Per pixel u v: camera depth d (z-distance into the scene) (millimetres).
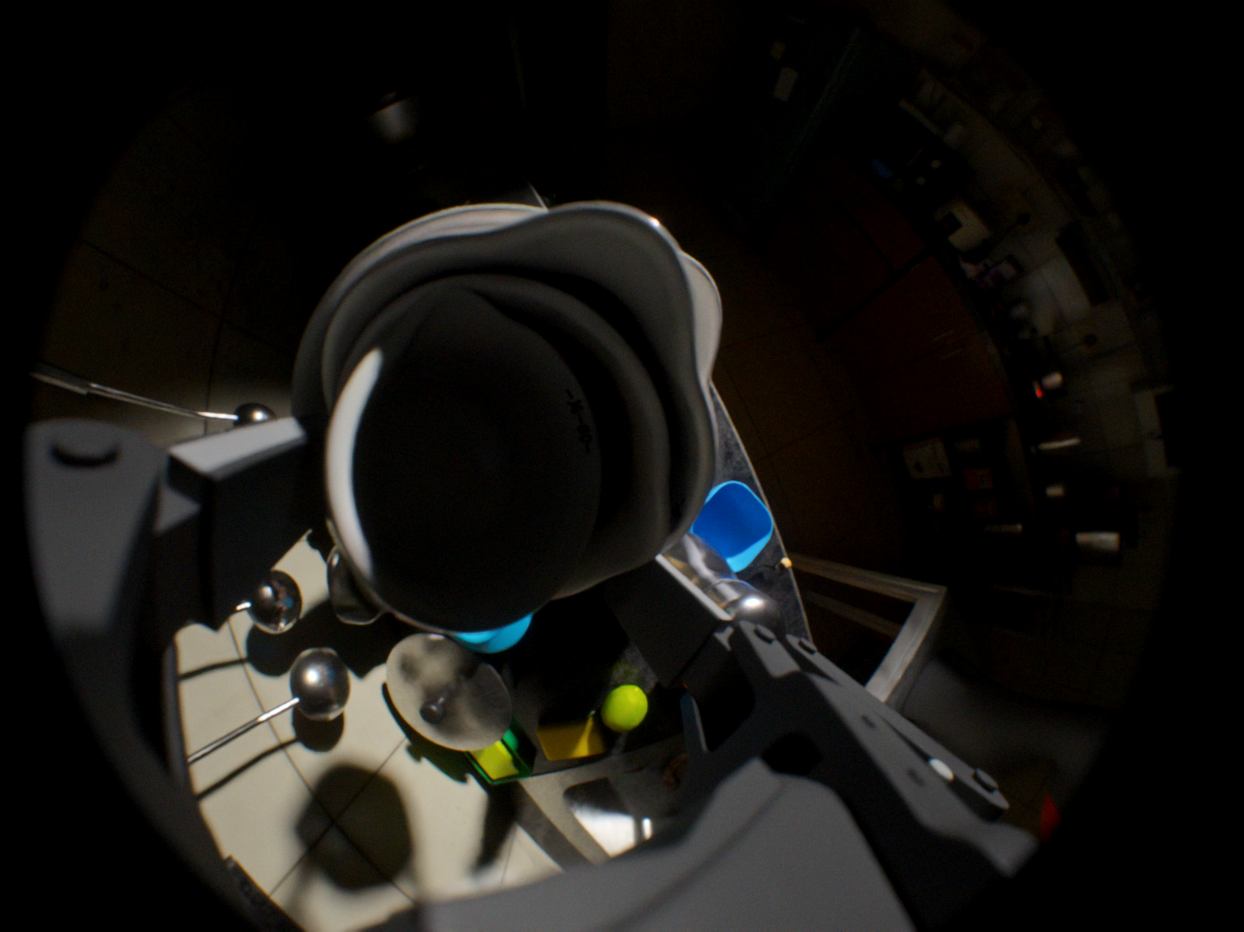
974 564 716
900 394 948
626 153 1573
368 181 305
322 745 135
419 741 246
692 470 54
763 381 1287
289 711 127
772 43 406
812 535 1181
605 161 1545
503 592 52
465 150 347
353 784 133
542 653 327
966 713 172
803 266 1160
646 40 813
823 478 1223
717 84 1181
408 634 324
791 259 1206
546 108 1740
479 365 58
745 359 1301
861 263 851
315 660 143
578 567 69
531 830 270
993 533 669
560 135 1620
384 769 176
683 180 1524
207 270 127
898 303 780
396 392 50
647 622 65
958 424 700
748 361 1300
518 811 278
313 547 251
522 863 209
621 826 348
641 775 442
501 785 287
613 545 68
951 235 480
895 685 289
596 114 1710
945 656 281
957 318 562
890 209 591
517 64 574
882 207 615
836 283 1031
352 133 453
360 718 195
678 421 57
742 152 987
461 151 346
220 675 86
